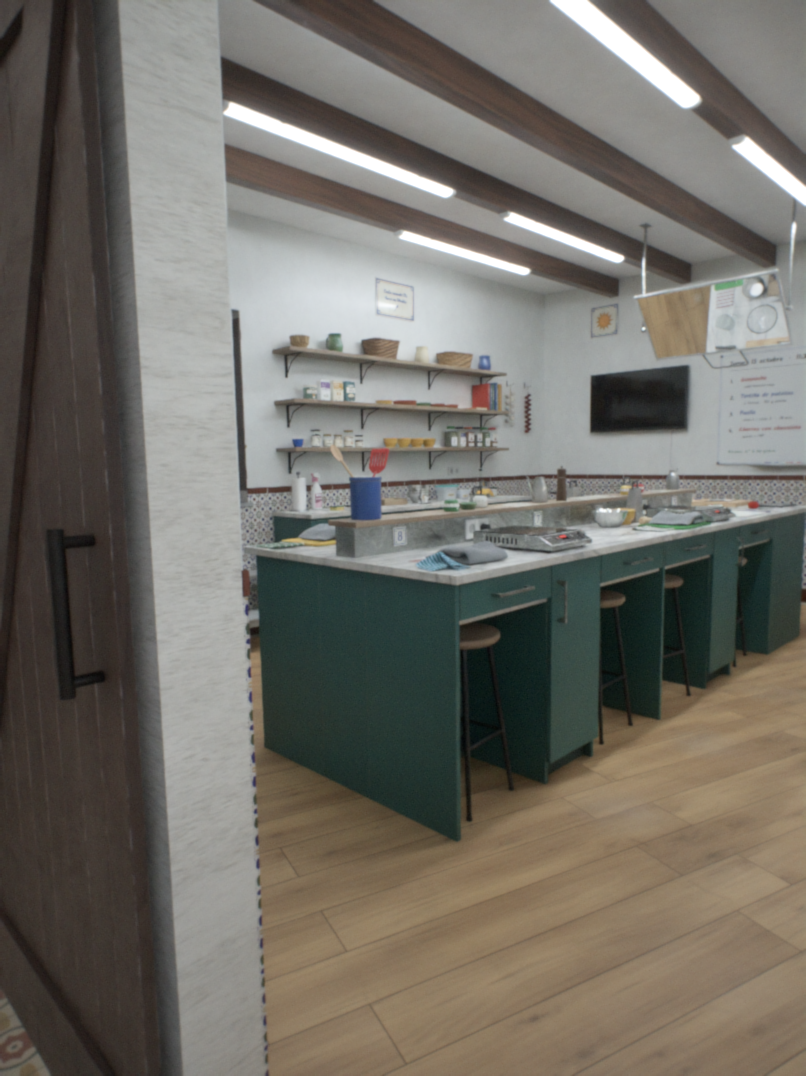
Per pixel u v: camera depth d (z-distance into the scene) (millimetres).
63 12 891
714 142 3806
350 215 4383
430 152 3823
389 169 3644
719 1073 1425
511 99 3187
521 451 7208
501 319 6818
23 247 1037
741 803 2526
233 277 4741
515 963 1745
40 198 985
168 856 1094
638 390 6591
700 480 6329
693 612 3762
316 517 4783
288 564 2831
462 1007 1608
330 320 5348
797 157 3885
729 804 2520
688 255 5948
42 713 1239
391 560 2498
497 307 6761
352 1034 1538
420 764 2391
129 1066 1097
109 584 969
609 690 3505
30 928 1432
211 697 1121
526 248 5640
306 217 4865
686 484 6424
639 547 3061
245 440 4899
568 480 7299
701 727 3238
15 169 1029
